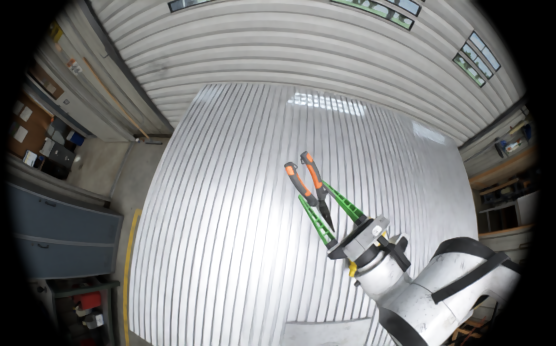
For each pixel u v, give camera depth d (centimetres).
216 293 34.1
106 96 84.7
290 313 31.1
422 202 43.3
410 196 44.5
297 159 50.4
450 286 6.1
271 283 36.0
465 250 7.2
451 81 37.5
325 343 24.8
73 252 48.4
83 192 84.9
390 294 13.7
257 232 42.1
